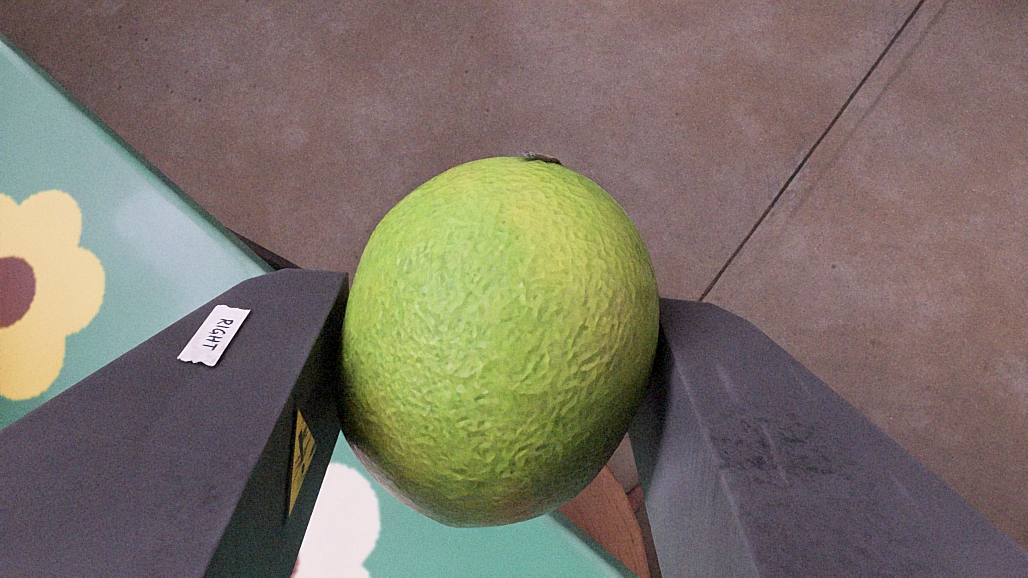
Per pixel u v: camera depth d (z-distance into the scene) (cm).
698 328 9.7
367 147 107.9
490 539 19.9
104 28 122.0
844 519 6.6
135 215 24.3
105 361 23.2
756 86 100.4
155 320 23.2
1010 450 84.3
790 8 102.4
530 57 107.2
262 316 8.9
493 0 110.6
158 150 114.0
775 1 103.0
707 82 101.7
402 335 8.0
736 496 6.7
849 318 91.0
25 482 6.0
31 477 6.1
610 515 46.8
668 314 10.0
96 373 7.5
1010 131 93.2
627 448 91.6
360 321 8.7
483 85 107.3
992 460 84.4
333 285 9.8
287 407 7.5
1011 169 92.1
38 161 25.6
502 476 8.1
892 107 96.6
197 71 116.4
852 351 90.0
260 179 109.6
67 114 25.9
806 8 102.0
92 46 121.4
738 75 101.2
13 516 5.7
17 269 24.6
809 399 8.4
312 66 113.0
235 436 6.8
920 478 7.2
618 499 47.0
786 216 95.4
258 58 115.1
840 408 8.3
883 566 6.1
